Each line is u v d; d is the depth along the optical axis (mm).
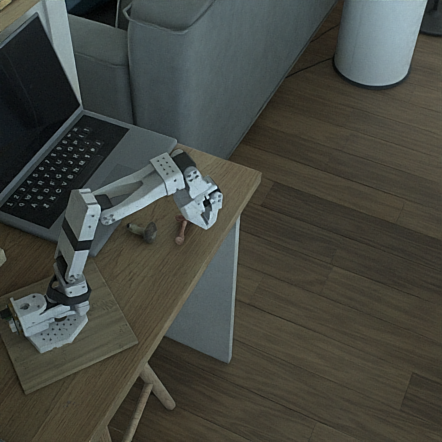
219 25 1877
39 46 1332
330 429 1809
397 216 2312
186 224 1276
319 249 2210
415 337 2001
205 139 2087
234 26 1983
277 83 2613
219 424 1811
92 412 1027
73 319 1105
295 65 2854
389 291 2107
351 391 1883
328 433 1802
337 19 3087
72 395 1045
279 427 1810
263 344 1974
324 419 1827
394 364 1942
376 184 2409
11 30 1385
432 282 2134
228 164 1383
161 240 1249
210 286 1699
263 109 2663
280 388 1884
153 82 1849
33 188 1303
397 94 2743
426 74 2834
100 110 2017
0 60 1250
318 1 2740
